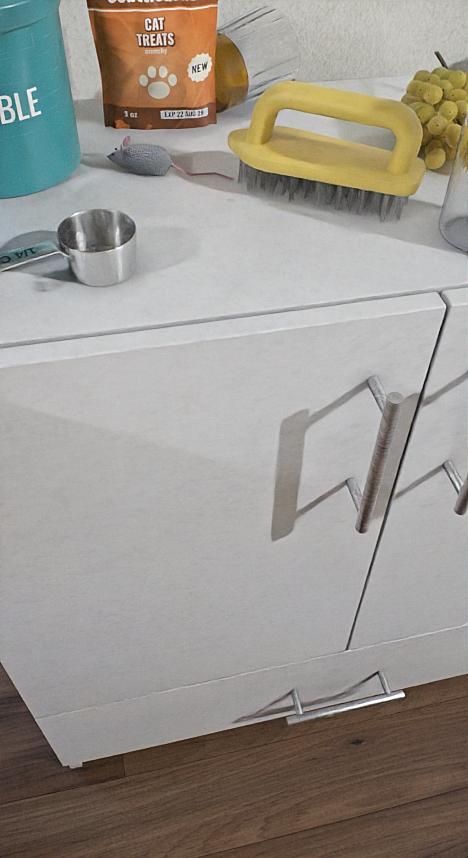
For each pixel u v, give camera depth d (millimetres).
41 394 459
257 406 518
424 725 1119
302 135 571
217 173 594
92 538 593
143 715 913
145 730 955
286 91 521
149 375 469
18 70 499
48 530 571
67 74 552
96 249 515
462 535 746
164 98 628
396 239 537
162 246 524
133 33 585
